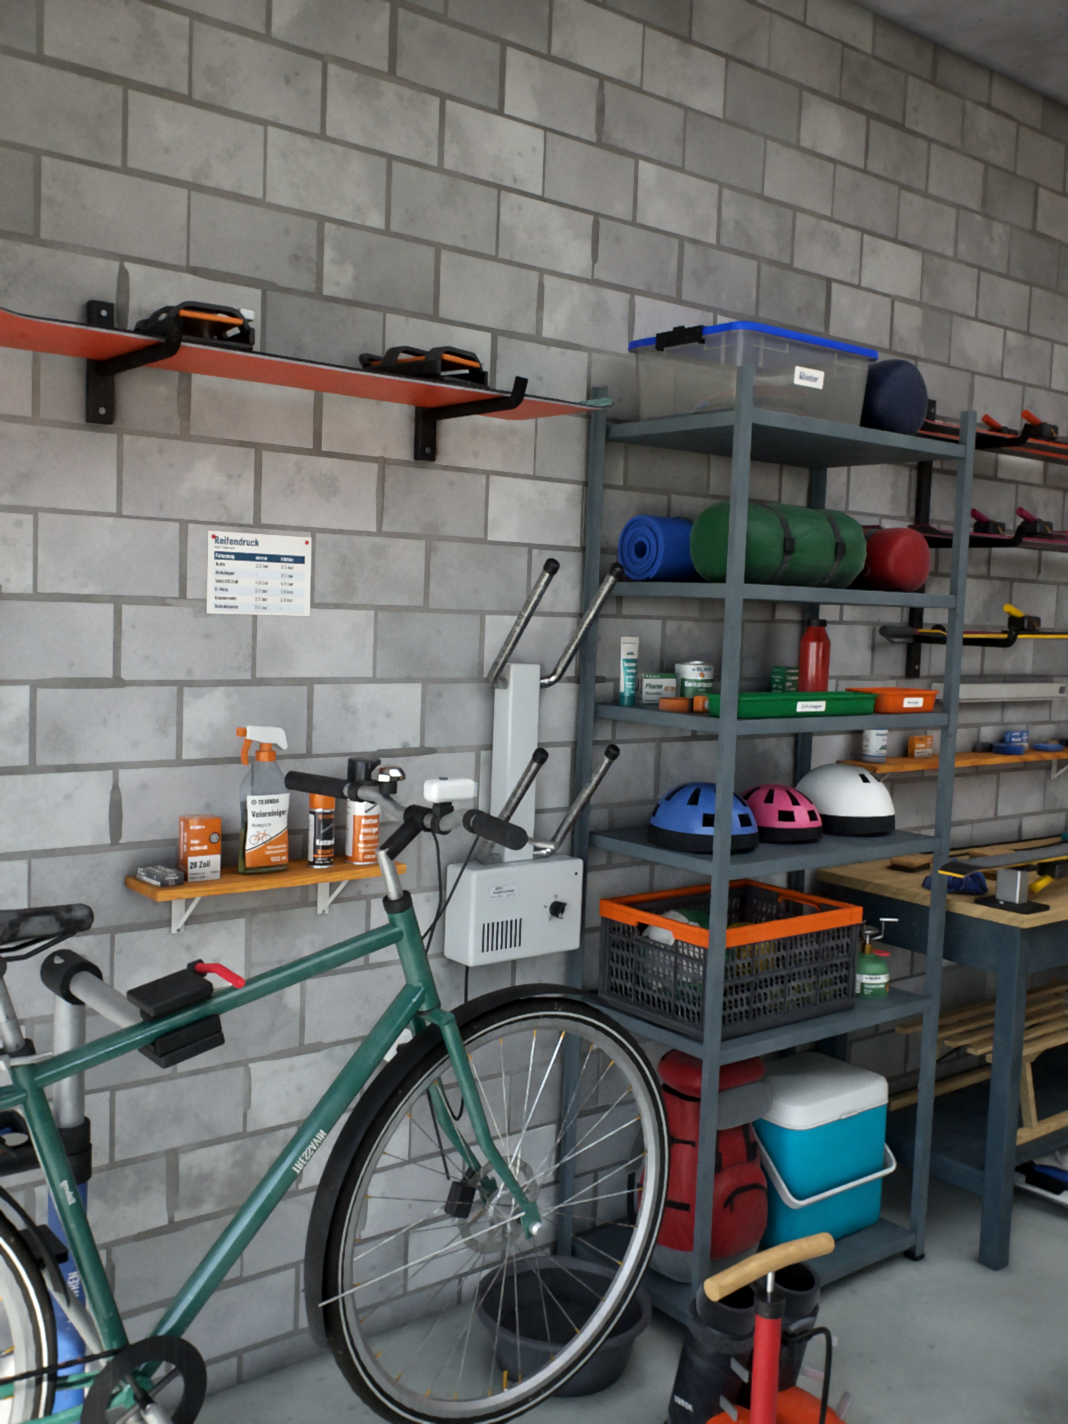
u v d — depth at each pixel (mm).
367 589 2623
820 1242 1925
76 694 2284
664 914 2962
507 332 2779
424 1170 2831
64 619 2260
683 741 3202
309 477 2524
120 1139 2402
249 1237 1839
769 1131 3053
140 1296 2452
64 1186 1673
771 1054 3501
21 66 2143
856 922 3005
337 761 2614
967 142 3689
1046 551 4108
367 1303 2769
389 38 2551
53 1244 1806
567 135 2834
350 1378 1972
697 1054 2750
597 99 2873
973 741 3952
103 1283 1717
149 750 2374
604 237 2918
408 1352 2728
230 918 2501
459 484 2737
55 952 2096
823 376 2810
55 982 2037
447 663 2757
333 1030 2661
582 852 2994
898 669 3698
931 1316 2945
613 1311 2300
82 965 2041
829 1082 3156
